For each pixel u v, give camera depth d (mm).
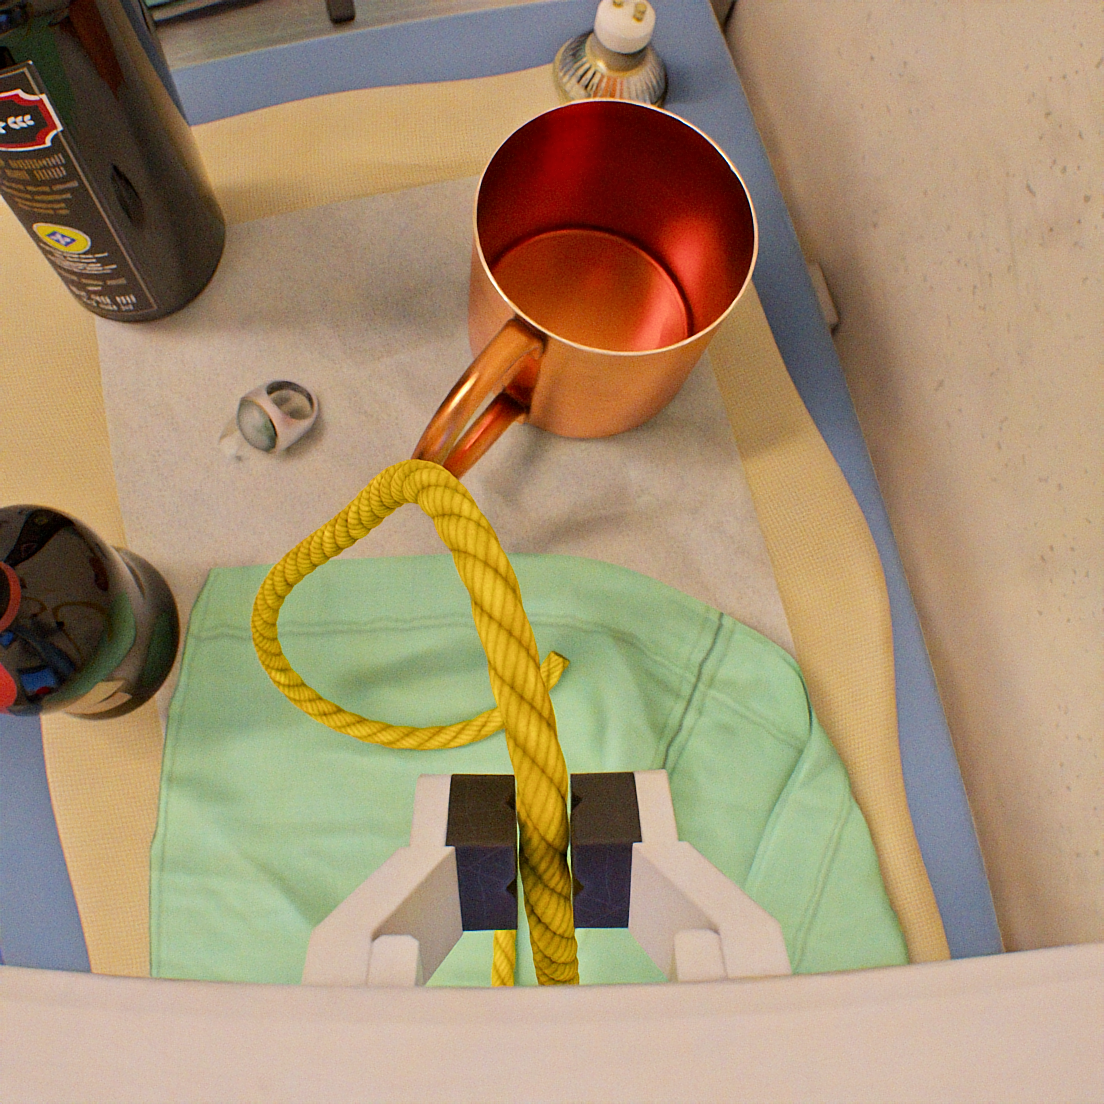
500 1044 104
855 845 367
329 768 360
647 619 381
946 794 385
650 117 334
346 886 353
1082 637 333
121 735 356
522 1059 103
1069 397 313
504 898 148
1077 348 303
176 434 380
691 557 392
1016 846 401
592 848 144
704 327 384
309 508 380
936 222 364
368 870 355
